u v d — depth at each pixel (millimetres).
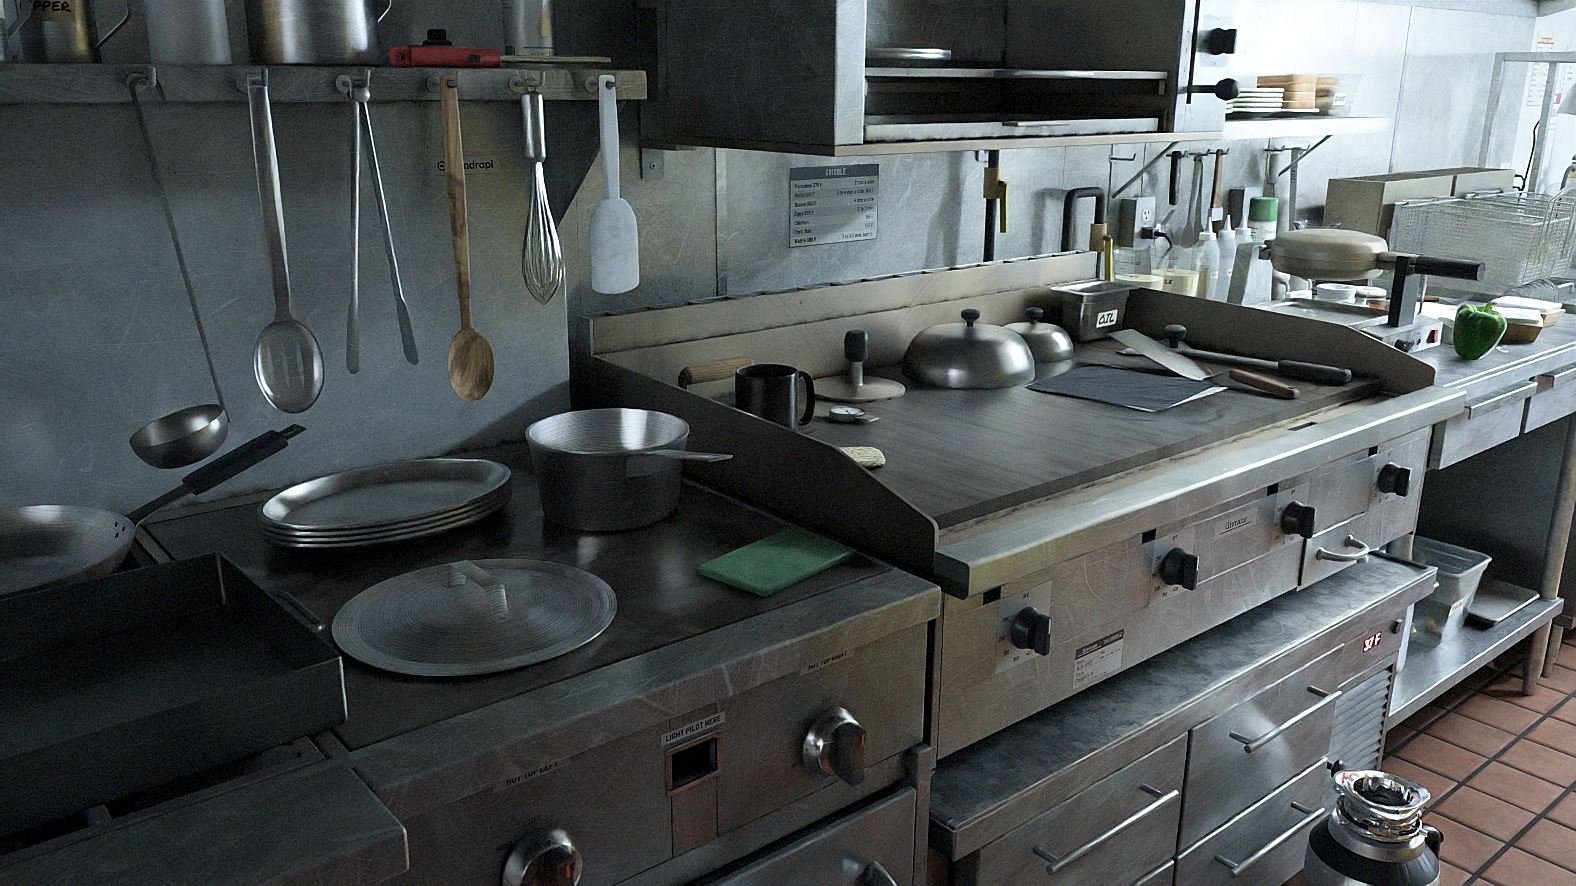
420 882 954
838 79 1550
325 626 1154
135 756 877
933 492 1541
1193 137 2071
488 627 1123
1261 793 1883
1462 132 3854
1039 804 1482
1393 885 1826
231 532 1390
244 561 1307
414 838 942
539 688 1048
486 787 953
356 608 1180
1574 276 3346
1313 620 1933
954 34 2181
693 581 1263
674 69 1806
